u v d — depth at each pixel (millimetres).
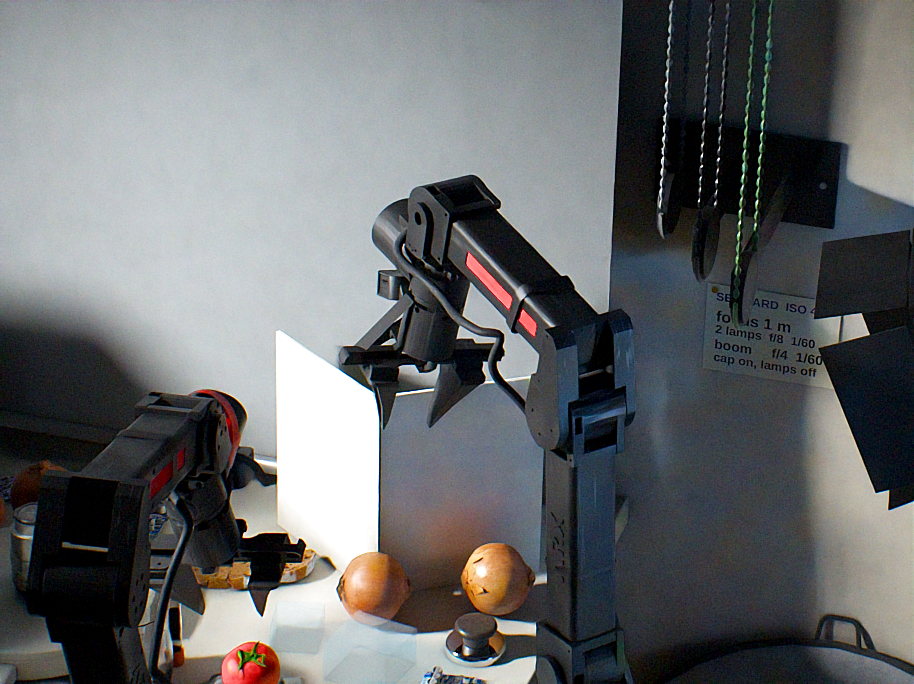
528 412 2449
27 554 2719
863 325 2920
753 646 3088
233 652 2616
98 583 2140
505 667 2741
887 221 2866
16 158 2935
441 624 2808
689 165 2892
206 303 2945
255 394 2974
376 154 2822
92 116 2890
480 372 2679
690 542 3079
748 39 2826
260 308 2930
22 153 2930
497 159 2789
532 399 2438
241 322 2943
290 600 2835
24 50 2880
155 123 2874
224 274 2925
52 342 3015
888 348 2452
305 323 2923
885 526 3008
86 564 2149
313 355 2832
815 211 2876
